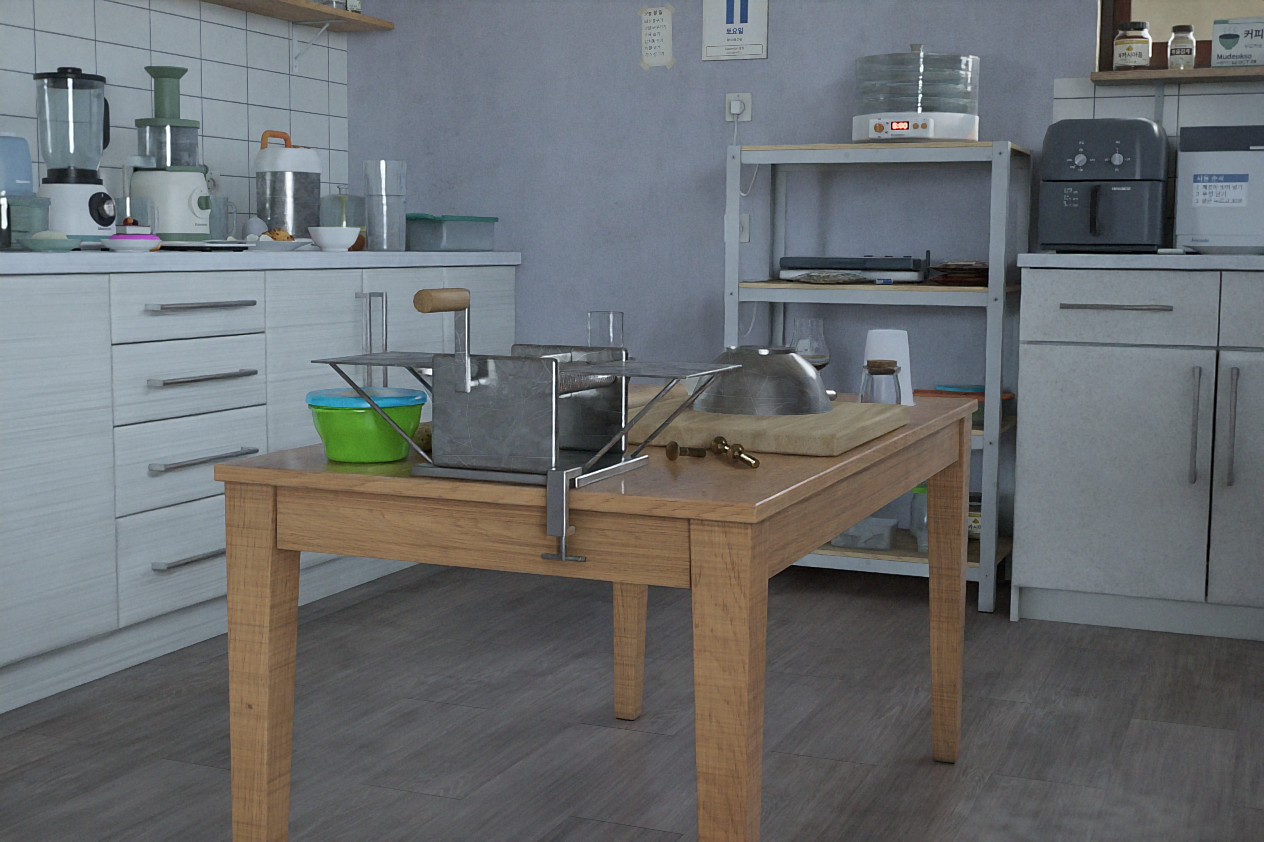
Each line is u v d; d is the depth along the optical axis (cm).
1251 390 343.7
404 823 238.1
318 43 464.2
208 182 419.9
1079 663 333.1
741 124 432.2
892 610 380.3
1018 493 365.4
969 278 380.7
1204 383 347.3
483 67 460.9
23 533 284.7
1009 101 404.0
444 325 424.2
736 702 158.4
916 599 392.4
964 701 304.5
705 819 160.9
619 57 444.2
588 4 446.3
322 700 301.6
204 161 418.3
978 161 407.0
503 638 350.2
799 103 425.4
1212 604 356.7
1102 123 359.0
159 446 318.1
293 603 183.9
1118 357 353.9
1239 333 343.6
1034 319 360.2
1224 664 333.3
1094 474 358.3
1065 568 362.7
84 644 310.8
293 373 359.9
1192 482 346.2
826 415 210.4
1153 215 355.9
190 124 368.8
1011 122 404.3
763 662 162.2
